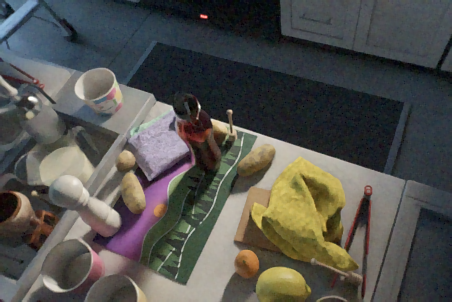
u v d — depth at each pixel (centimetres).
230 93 203.2
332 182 76.0
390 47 182.5
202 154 78.0
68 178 67.0
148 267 77.3
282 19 196.4
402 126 178.9
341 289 70.3
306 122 187.3
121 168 86.0
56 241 81.6
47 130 88.1
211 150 78.6
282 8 190.3
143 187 86.5
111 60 228.9
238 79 207.2
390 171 168.4
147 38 234.4
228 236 78.3
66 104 99.2
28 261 87.7
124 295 74.4
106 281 70.9
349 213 77.2
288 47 214.6
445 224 75.0
